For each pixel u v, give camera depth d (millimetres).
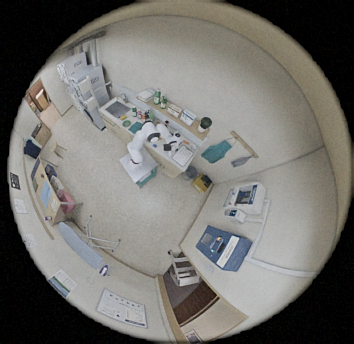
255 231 788
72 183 1537
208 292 1233
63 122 1666
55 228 652
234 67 499
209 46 416
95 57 556
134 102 1521
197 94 935
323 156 300
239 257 638
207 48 441
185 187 2323
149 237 1804
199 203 2313
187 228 2076
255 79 482
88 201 1599
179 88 967
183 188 2304
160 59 691
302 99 280
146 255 1655
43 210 566
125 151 2141
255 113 741
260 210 880
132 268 1423
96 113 1548
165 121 1456
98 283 504
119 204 1819
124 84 1213
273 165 1031
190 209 2216
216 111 997
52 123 1452
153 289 1055
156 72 869
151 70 859
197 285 1629
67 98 1432
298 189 551
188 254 1431
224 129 1136
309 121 342
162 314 423
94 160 1860
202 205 2320
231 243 737
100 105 1501
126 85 1221
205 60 561
